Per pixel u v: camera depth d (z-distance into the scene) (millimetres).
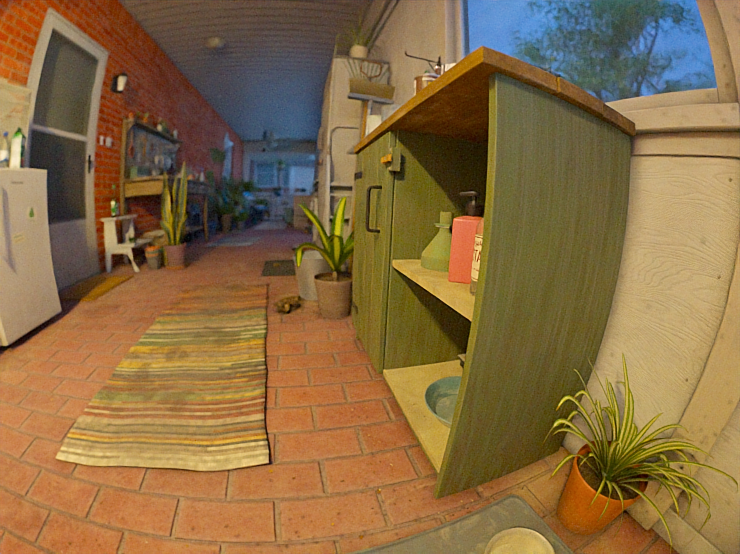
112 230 1971
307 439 668
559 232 404
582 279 446
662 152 366
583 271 442
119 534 280
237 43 2743
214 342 1105
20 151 679
